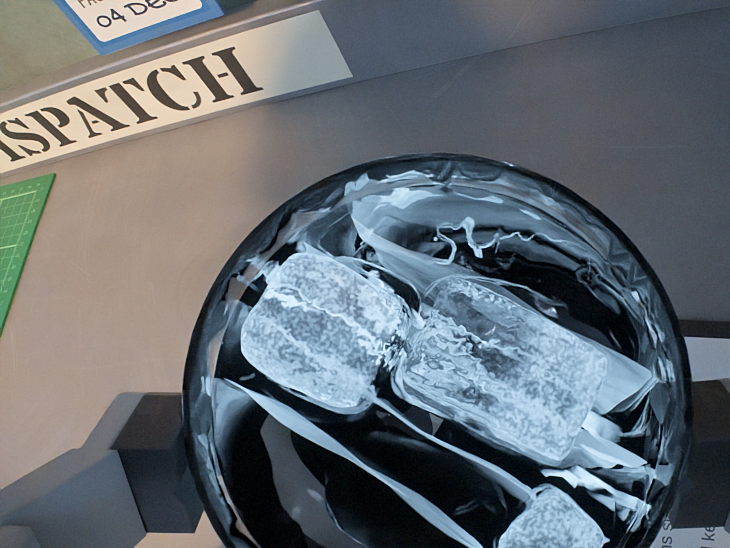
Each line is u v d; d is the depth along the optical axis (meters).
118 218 0.429
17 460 0.362
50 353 0.393
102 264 0.413
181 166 0.430
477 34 0.365
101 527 0.089
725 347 0.250
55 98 0.423
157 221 0.413
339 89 0.409
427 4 0.348
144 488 0.093
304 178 0.383
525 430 0.092
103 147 0.472
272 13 0.358
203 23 0.377
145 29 0.333
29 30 0.404
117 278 0.402
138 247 0.408
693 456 0.083
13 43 0.415
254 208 0.386
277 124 0.414
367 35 0.370
